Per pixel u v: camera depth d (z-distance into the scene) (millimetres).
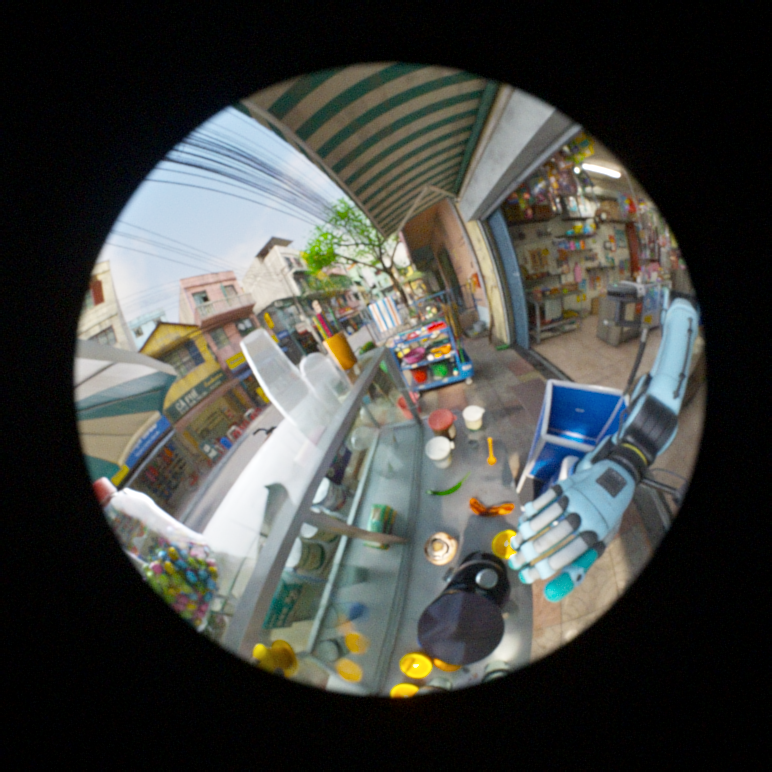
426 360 2017
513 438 1112
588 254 956
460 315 3546
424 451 624
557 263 1400
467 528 300
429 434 692
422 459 594
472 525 300
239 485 207
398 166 576
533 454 593
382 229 1609
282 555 80
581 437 581
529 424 1113
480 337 3059
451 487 439
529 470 654
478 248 1818
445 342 2126
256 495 898
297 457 342
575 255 1130
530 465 631
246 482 215
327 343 459
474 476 432
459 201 1329
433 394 2241
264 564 63
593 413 475
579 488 69
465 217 1366
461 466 488
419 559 269
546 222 1058
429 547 277
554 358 1496
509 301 1957
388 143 320
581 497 59
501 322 2285
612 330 809
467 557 221
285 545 90
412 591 185
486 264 1867
